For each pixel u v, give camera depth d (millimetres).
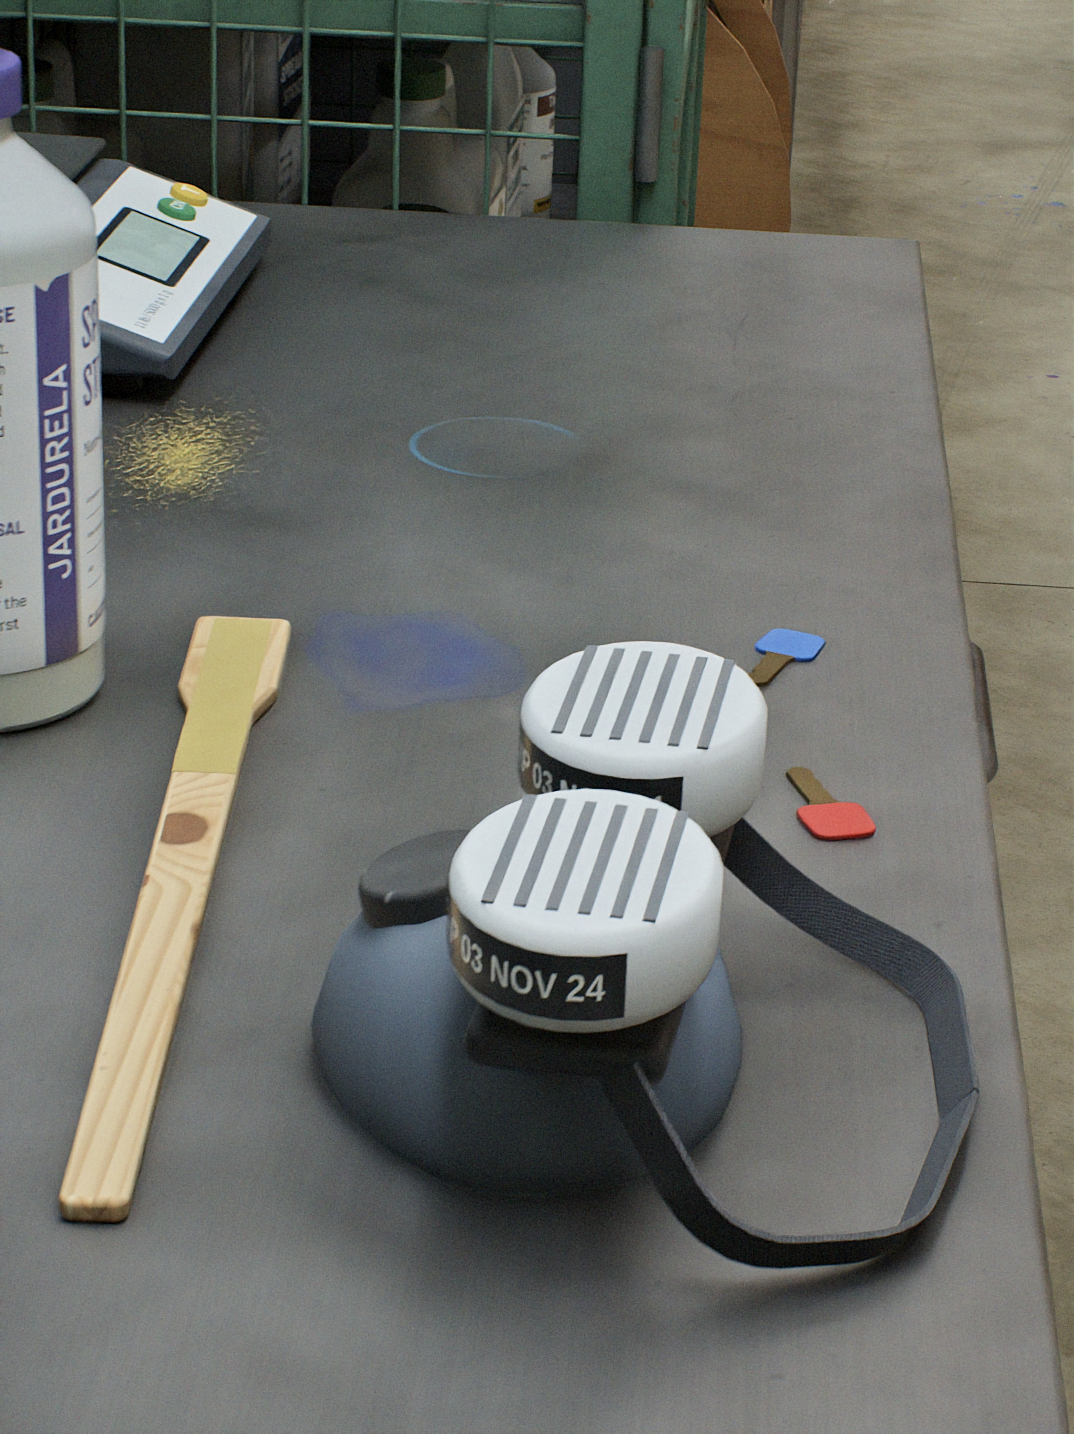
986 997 941
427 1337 780
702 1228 797
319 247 1601
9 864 994
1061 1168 2514
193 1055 895
